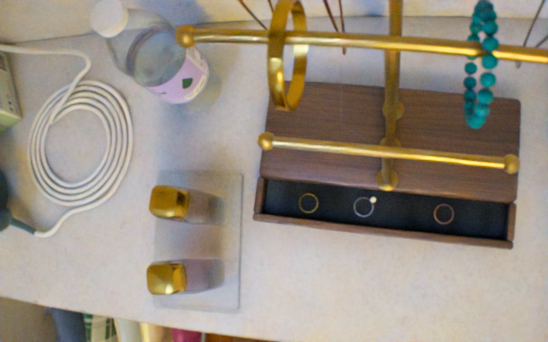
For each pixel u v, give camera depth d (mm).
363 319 464
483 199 439
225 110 530
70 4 509
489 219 442
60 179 564
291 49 523
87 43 590
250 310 491
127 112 553
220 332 494
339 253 479
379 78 497
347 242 479
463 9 472
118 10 348
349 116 477
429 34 491
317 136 482
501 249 443
